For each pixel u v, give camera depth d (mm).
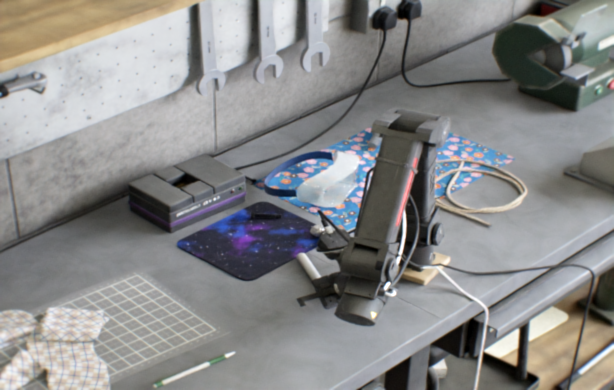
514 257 2426
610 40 2834
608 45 2844
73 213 2509
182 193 2456
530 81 2794
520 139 2779
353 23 2801
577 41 2681
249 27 2559
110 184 2540
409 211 2248
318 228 2450
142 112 2501
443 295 2327
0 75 2190
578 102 2860
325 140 2759
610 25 2824
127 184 2574
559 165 2696
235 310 2280
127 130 2498
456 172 2654
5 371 2103
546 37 2708
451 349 2469
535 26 2712
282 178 2632
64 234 2458
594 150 2603
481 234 2485
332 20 2759
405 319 2269
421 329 2247
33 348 2177
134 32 2353
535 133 2801
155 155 2588
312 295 2195
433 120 2082
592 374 3099
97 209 2529
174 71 2475
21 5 2020
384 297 2110
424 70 3027
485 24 3174
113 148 2496
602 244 2620
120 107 2424
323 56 2716
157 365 2156
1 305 2279
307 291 2329
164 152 2602
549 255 2439
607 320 3251
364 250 2058
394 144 2045
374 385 2257
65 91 2309
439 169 2672
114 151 2502
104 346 2190
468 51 3111
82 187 2491
